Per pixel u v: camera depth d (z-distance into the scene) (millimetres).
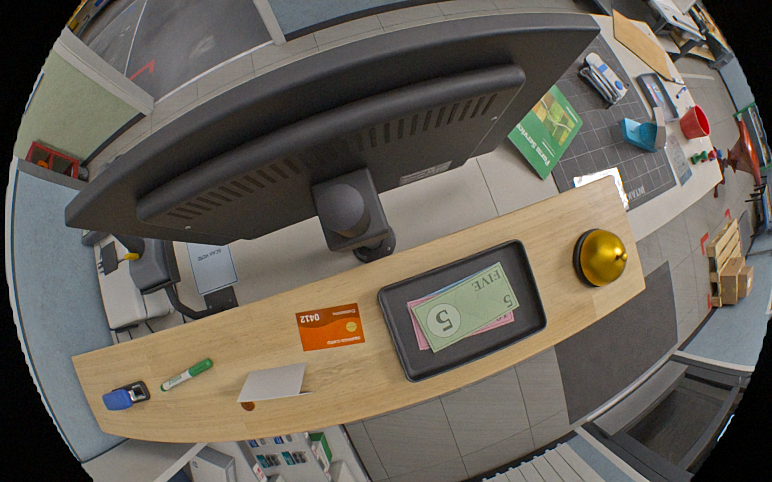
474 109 213
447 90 184
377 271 364
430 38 149
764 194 1039
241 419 342
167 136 144
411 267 364
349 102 185
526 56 184
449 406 1385
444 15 1629
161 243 367
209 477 472
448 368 333
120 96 1228
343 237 253
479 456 1348
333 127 181
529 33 155
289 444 878
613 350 1398
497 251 362
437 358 349
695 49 1423
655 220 557
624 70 598
